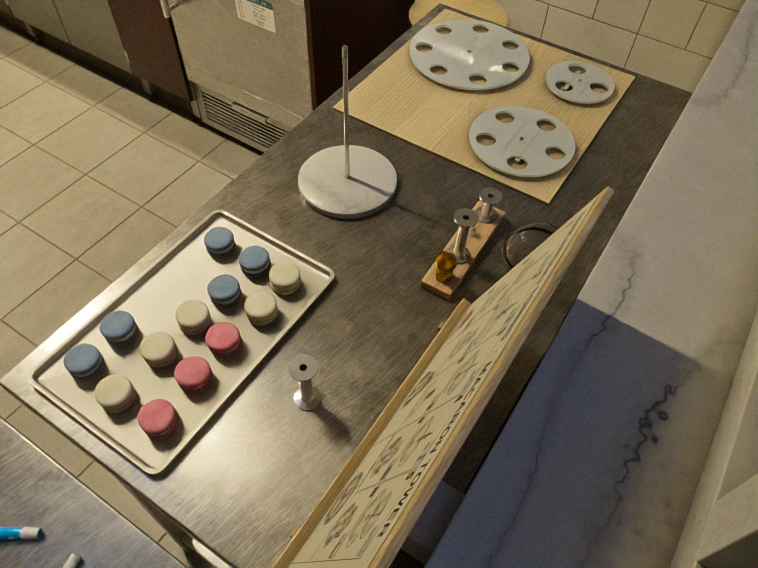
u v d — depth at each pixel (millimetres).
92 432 773
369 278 931
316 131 1133
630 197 1050
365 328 877
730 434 593
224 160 2394
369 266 945
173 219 2201
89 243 2124
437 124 1145
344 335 869
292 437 776
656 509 594
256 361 826
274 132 2239
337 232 985
